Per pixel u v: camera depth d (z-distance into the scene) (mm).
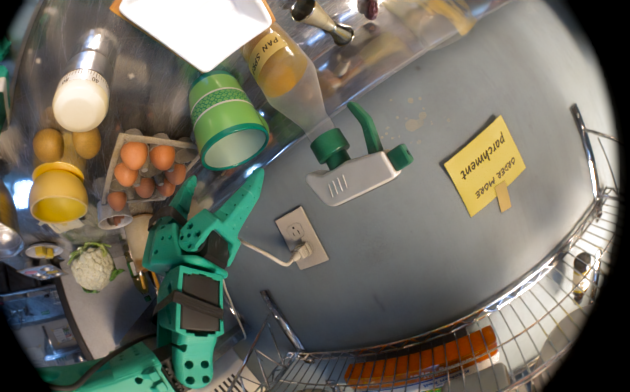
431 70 233
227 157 256
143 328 547
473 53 188
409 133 262
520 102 153
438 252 241
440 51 220
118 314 537
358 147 304
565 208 97
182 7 103
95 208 280
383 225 287
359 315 305
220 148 255
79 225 265
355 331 307
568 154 92
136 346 59
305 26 211
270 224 394
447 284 228
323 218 338
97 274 326
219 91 196
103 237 411
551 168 123
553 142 116
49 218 131
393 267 278
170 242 105
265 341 431
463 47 196
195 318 75
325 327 340
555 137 112
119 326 500
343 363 317
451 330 204
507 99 168
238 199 140
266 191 395
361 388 223
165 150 239
